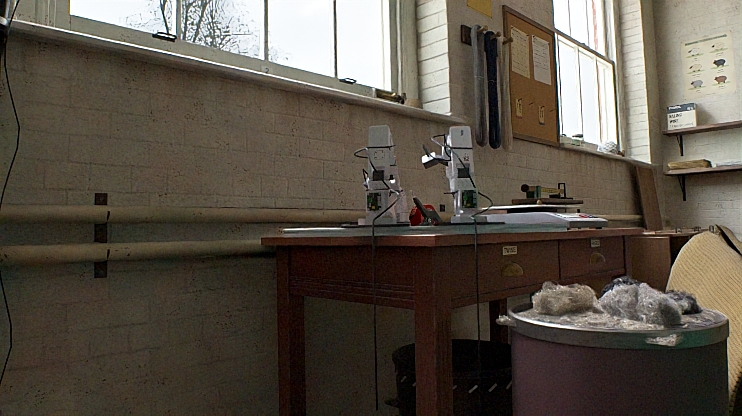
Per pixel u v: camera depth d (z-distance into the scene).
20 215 1.176
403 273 1.210
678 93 4.663
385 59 2.555
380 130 1.307
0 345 1.188
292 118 1.822
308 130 1.869
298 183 1.826
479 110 2.517
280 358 1.558
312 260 1.469
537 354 0.910
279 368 1.561
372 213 1.204
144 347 1.424
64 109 1.314
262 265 1.706
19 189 1.234
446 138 1.437
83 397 1.307
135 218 1.363
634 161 4.085
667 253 2.781
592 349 0.833
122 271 1.395
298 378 1.543
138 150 1.443
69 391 1.286
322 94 1.878
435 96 2.539
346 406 1.924
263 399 1.679
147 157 1.460
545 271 1.499
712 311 0.962
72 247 1.256
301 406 1.546
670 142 4.709
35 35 1.243
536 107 3.050
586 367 0.837
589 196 3.540
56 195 1.291
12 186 1.224
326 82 2.239
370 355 2.023
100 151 1.372
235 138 1.660
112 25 1.624
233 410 1.602
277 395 1.717
